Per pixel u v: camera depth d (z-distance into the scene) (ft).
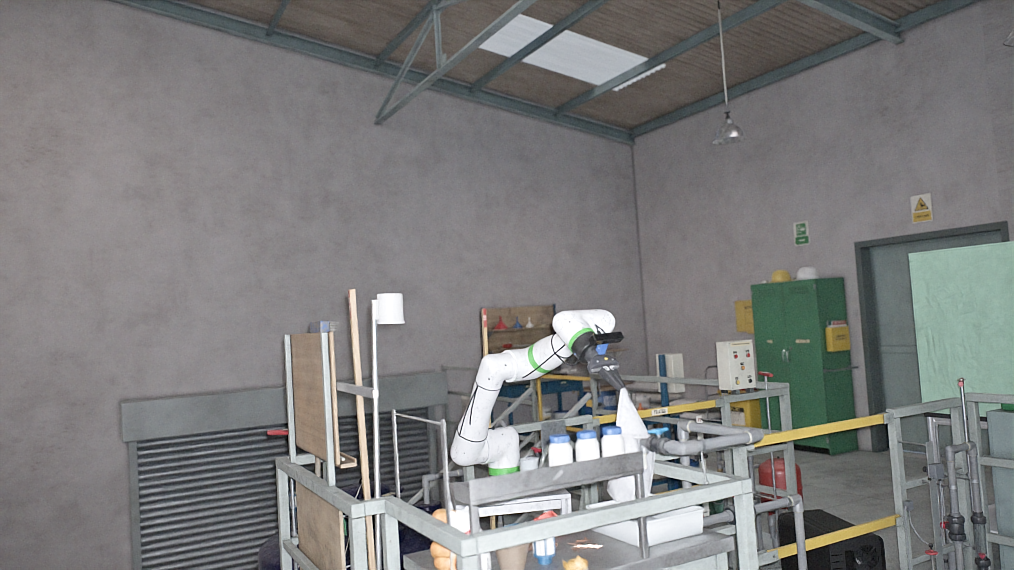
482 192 31.870
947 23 22.525
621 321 34.831
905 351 24.661
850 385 25.685
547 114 33.523
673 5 24.152
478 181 31.818
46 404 23.856
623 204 35.394
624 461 6.748
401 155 30.242
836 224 26.123
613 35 26.590
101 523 24.330
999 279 13.264
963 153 22.232
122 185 25.356
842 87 25.743
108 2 25.570
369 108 29.744
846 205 25.752
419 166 30.580
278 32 28.029
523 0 19.224
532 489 6.284
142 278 25.434
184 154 26.359
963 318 13.831
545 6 24.953
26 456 23.502
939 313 14.212
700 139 31.842
